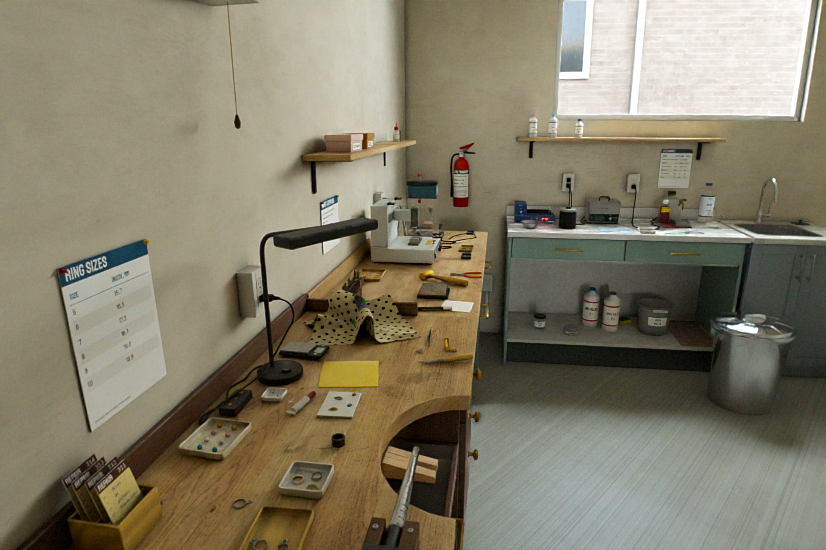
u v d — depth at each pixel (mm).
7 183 696
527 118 3607
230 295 1329
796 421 2796
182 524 854
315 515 876
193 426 1139
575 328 3518
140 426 994
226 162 1283
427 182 2971
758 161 3448
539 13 3412
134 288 961
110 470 823
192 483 955
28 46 716
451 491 1233
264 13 1450
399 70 3440
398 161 3524
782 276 3088
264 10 1449
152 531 838
